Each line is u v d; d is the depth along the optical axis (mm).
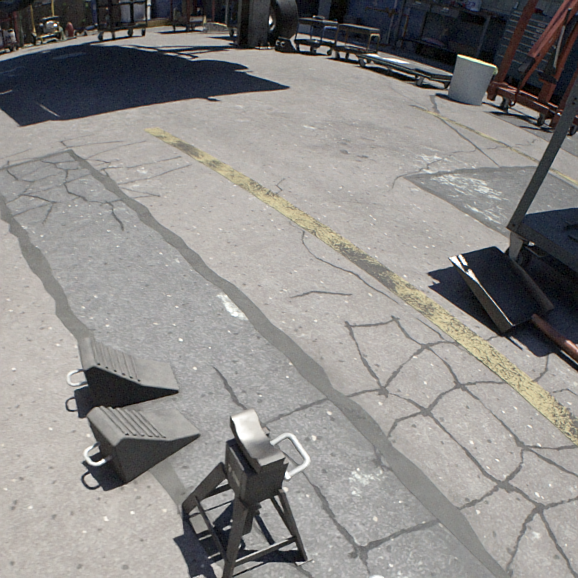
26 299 1107
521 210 1079
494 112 2599
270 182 1518
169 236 1277
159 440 773
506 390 957
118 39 4420
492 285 1102
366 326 1058
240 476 533
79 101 2290
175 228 1307
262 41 3542
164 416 848
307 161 1656
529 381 975
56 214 1375
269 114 2054
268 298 1109
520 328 1087
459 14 3356
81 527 757
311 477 818
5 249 1255
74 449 845
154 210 1377
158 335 1024
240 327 1043
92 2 4719
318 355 995
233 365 972
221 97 2261
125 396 879
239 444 519
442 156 1813
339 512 781
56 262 1204
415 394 938
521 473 835
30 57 3992
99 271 1173
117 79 2657
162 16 5376
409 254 1259
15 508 775
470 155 1869
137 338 1018
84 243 1260
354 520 773
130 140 1793
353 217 1378
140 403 909
